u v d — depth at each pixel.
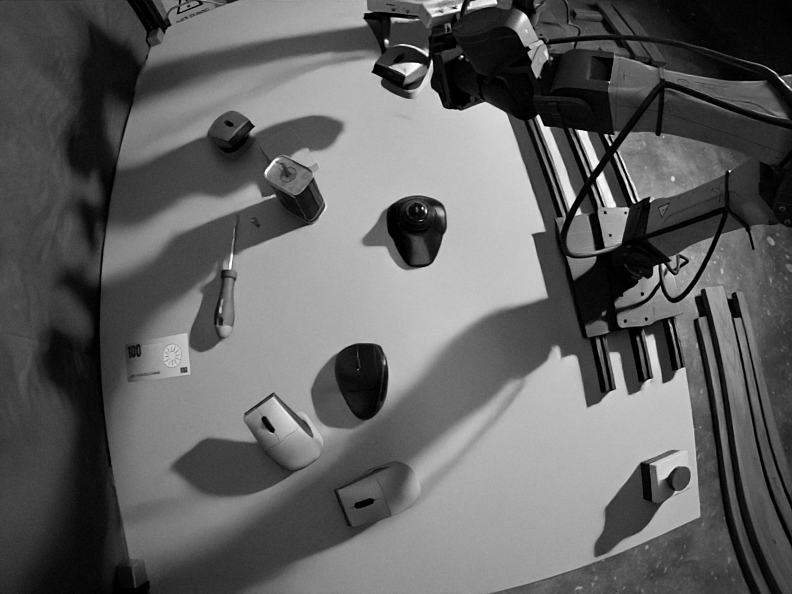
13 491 0.393
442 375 0.628
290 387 0.631
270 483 0.591
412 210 0.650
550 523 0.559
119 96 0.760
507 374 0.625
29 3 0.510
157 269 0.692
